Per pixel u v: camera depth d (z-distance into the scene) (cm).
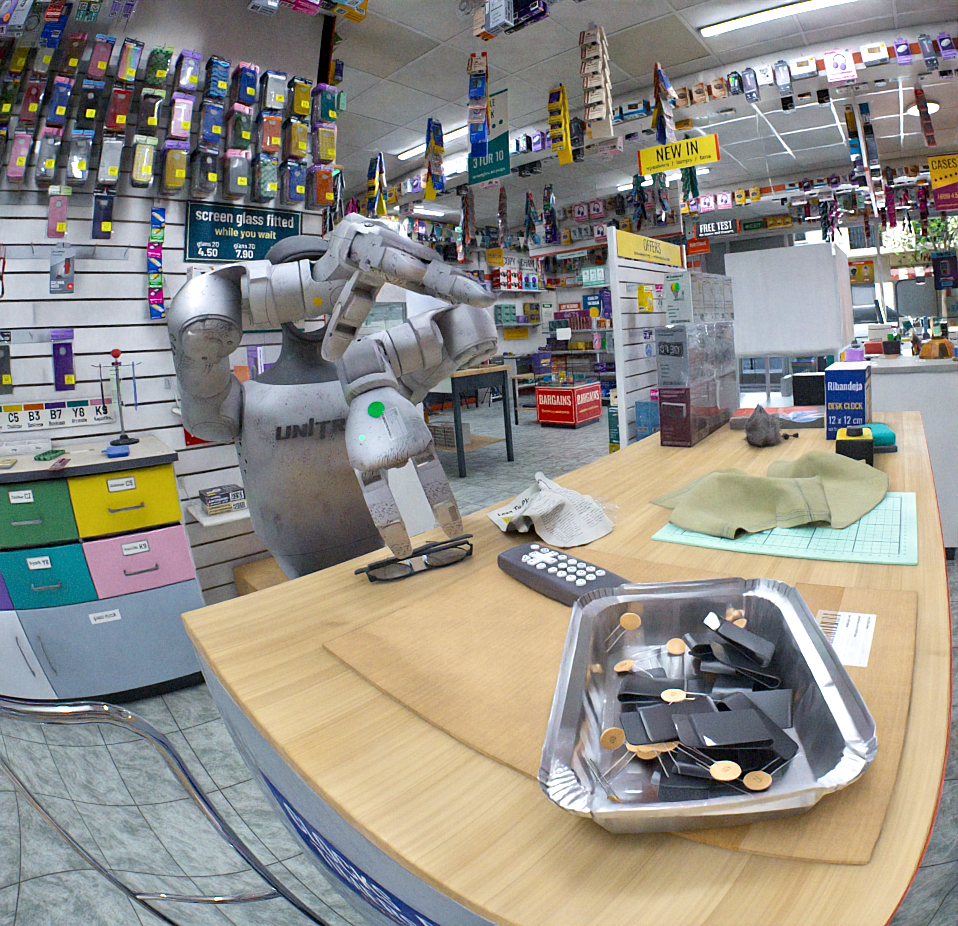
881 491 60.1
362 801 18.9
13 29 65.2
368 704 28.4
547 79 333.1
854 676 27.2
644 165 366.6
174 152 151.2
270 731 23.4
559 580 43.7
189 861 35.8
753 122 423.0
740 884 12.7
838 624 34.1
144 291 155.5
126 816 36.8
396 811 18.6
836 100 368.4
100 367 129.7
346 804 18.4
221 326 41.1
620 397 320.2
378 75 299.7
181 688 114.3
